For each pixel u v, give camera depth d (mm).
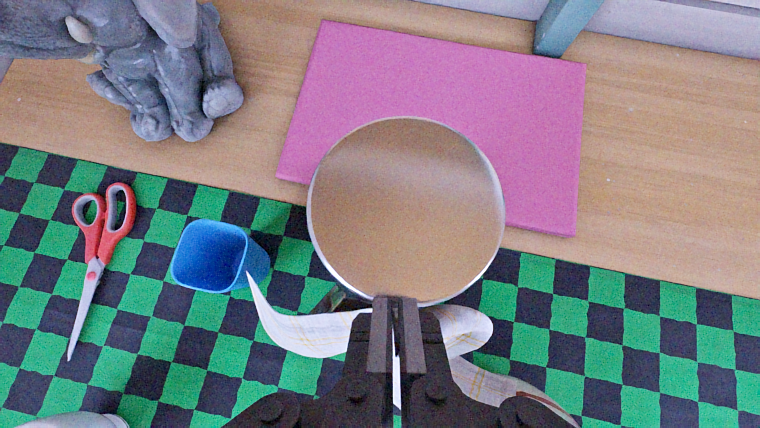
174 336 361
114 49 287
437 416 65
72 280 376
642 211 397
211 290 275
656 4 409
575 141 404
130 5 271
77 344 360
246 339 361
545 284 375
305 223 392
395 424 341
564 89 421
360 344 93
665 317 367
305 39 457
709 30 427
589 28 459
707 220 394
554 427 61
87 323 365
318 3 471
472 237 129
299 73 444
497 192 134
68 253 384
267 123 426
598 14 437
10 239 388
